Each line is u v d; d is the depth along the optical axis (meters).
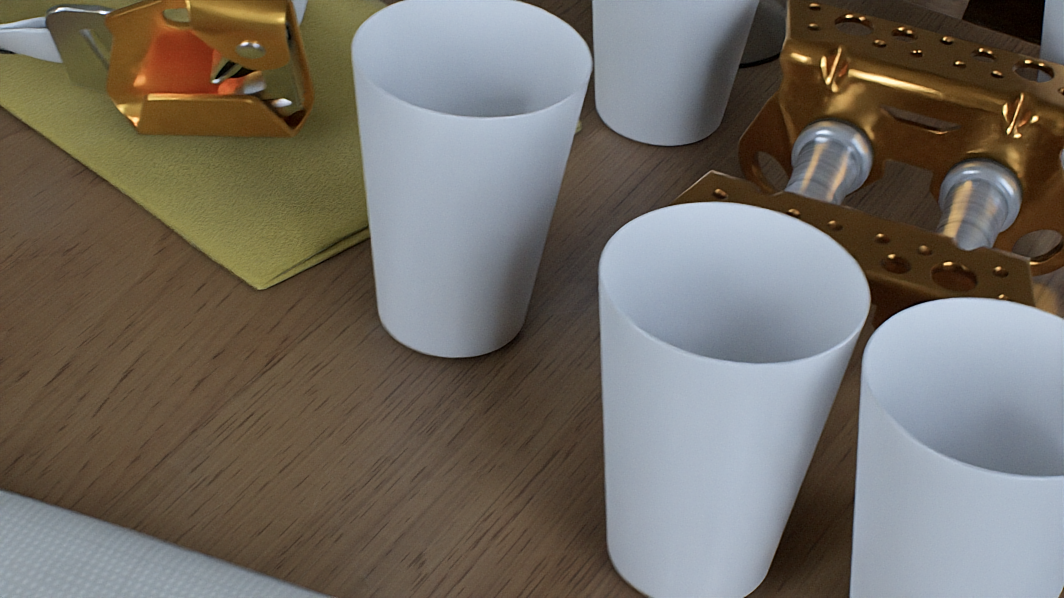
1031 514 0.596
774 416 0.630
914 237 0.719
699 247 0.681
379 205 0.742
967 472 0.590
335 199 0.832
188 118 0.837
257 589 0.641
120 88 0.853
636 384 0.636
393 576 0.688
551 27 0.754
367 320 0.786
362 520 0.706
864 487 0.629
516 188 0.724
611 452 0.668
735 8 0.851
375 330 0.782
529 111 0.772
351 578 0.686
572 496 0.723
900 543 0.620
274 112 0.839
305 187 0.837
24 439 0.722
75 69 0.848
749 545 0.670
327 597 0.644
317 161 0.853
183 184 0.836
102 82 0.856
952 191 0.800
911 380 0.654
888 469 0.610
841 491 0.737
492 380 0.766
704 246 0.681
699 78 0.867
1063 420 0.652
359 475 0.723
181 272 0.799
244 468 0.721
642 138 0.887
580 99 0.723
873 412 0.609
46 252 0.801
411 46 0.761
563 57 0.753
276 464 0.723
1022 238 0.861
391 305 0.767
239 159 0.851
